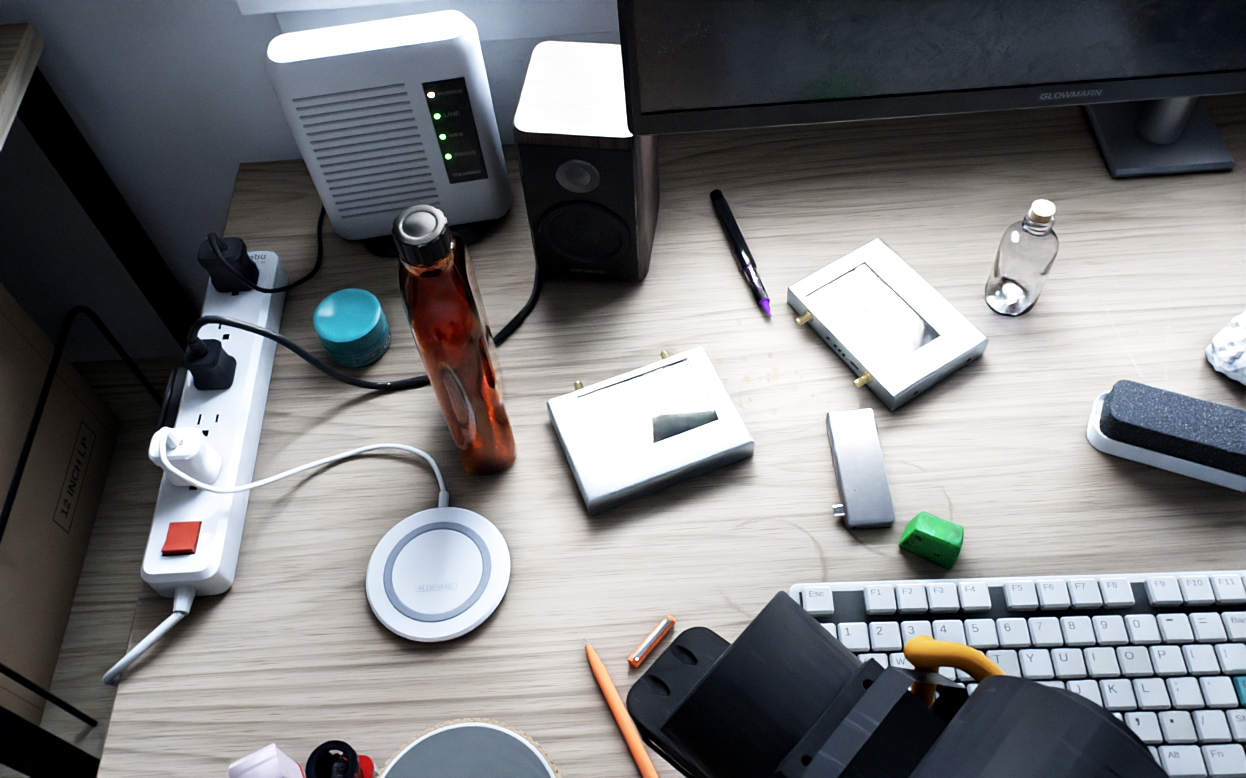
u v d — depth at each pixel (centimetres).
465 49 73.0
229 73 88.0
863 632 63.8
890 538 70.4
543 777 54.6
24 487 94.0
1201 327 78.6
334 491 74.7
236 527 72.0
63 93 89.0
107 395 113.8
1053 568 68.6
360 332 78.0
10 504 83.5
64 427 100.9
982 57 62.0
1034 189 87.1
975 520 70.8
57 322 114.4
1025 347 78.4
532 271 85.1
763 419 76.1
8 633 90.3
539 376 79.3
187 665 68.1
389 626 68.0
